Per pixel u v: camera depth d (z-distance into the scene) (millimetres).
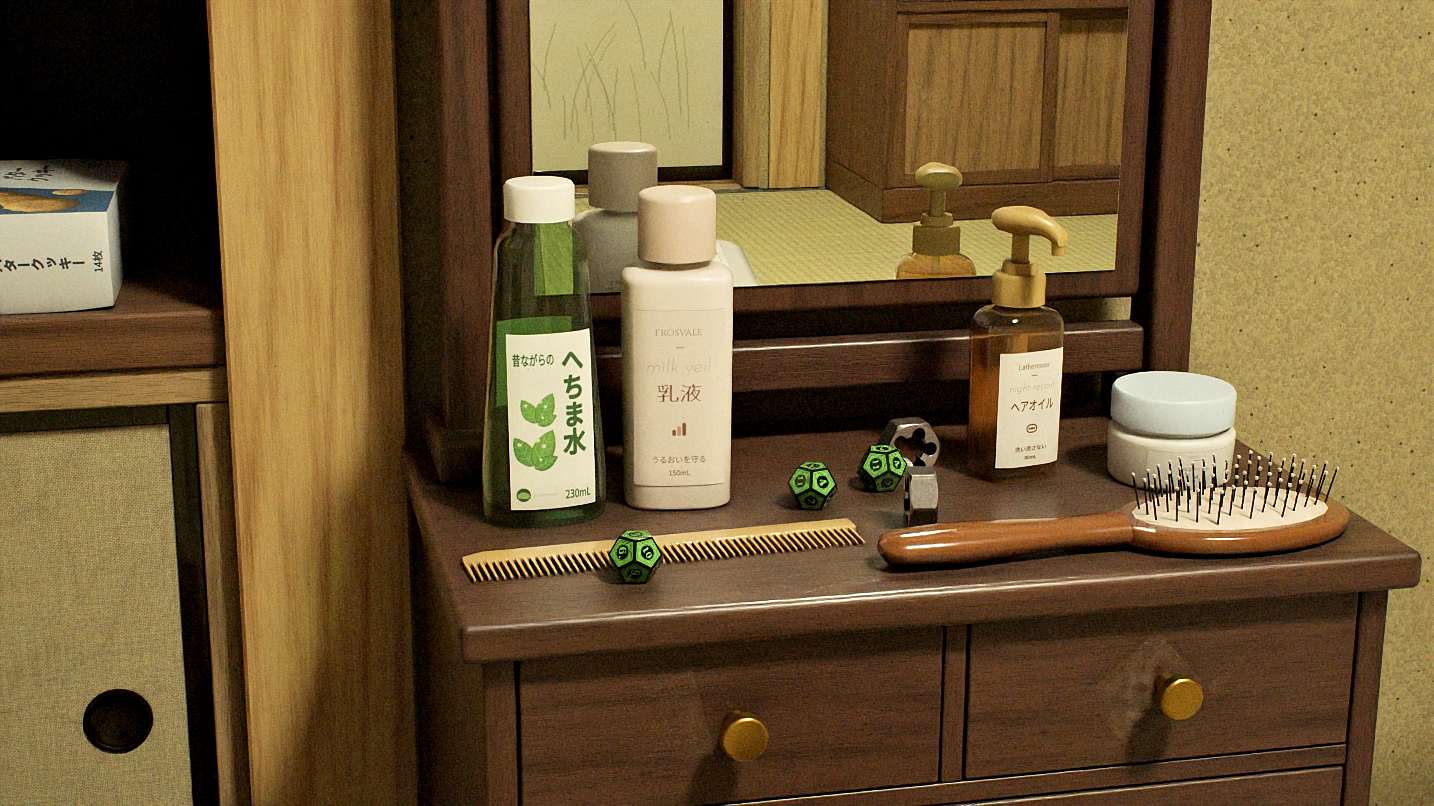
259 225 1094
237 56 1070
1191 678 957
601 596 916
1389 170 1241
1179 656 973
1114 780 983
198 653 1174
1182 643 971
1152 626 965
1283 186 1228
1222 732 988
